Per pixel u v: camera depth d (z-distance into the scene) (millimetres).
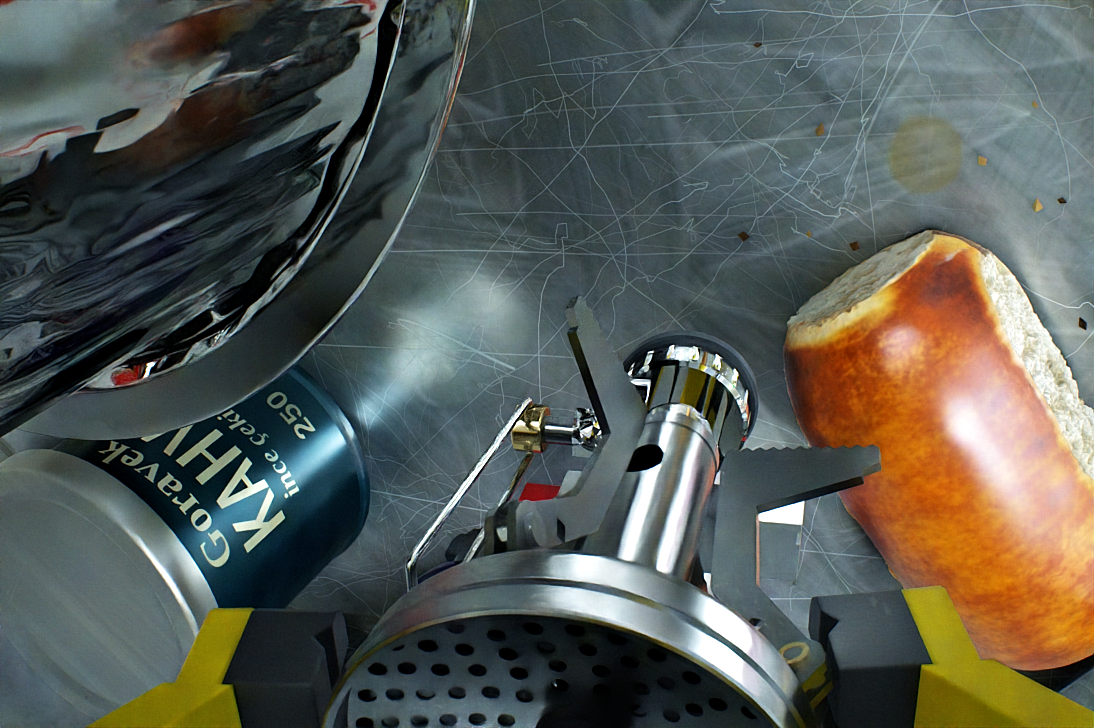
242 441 421
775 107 344
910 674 120
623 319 393
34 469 375
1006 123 318
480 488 447
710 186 362
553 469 430
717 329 381
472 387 429
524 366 416
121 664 404
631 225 378
